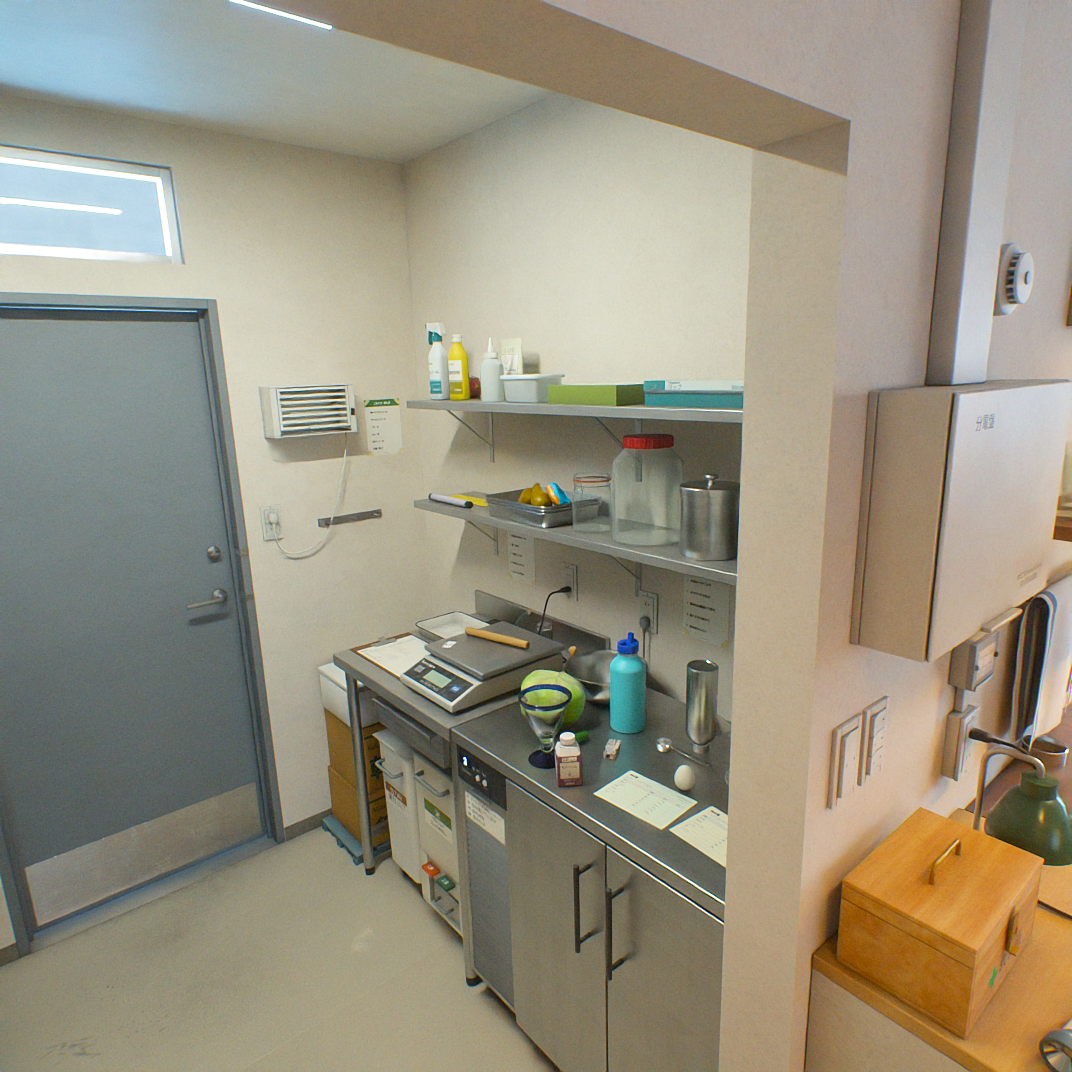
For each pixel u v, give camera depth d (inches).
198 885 100.78
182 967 86.83
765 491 36.20
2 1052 76.49
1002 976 38.41
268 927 92.73
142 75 71.40
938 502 33.18
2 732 86.66
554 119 80.03
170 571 95.93
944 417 32.35
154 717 97.60
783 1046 41.64
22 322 81.58
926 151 34.66
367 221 102.39
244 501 97.61
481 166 90.95
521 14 20.21
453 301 100.54
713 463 71.69
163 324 90.72
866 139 31.05
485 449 100.81
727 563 62.94
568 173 79.83
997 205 37.69
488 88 77.34
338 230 99.93
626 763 66.21
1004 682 56.58
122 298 84.75
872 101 30.88
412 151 98.67
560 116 79.27
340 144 94.73
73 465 86.95
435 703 79.29
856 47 29.45
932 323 37.82
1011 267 40.21
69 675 90.26
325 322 100.83
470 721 75.00
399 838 96.42
